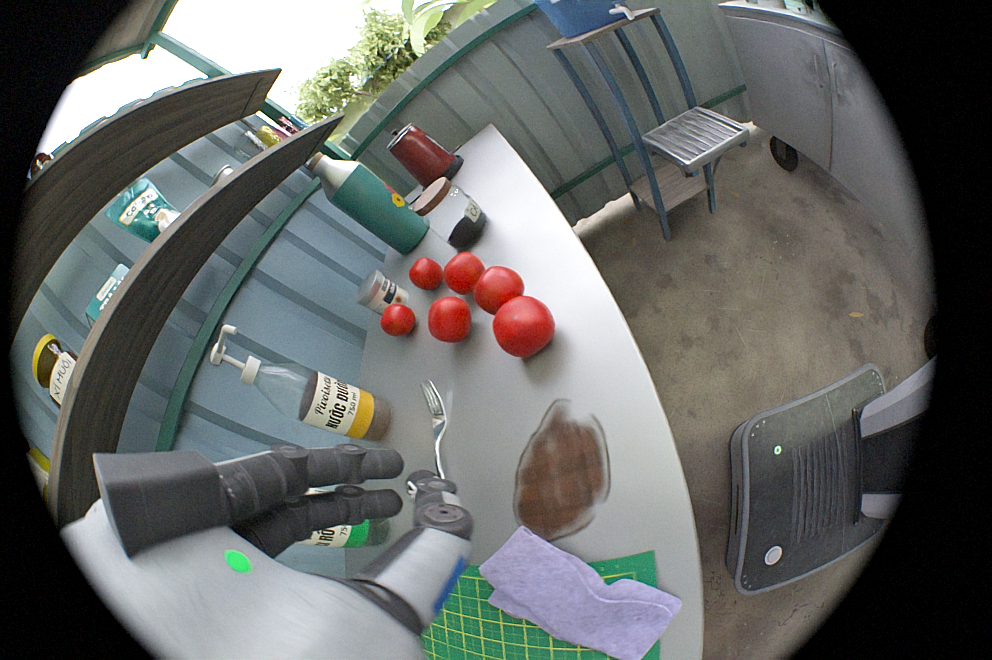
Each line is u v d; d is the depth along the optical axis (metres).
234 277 0.453
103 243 0.162
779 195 0.587
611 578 0.119
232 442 0.349
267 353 0.495
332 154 0.914
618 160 0.968
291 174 0.754
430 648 0.143
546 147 1.042
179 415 0.254
